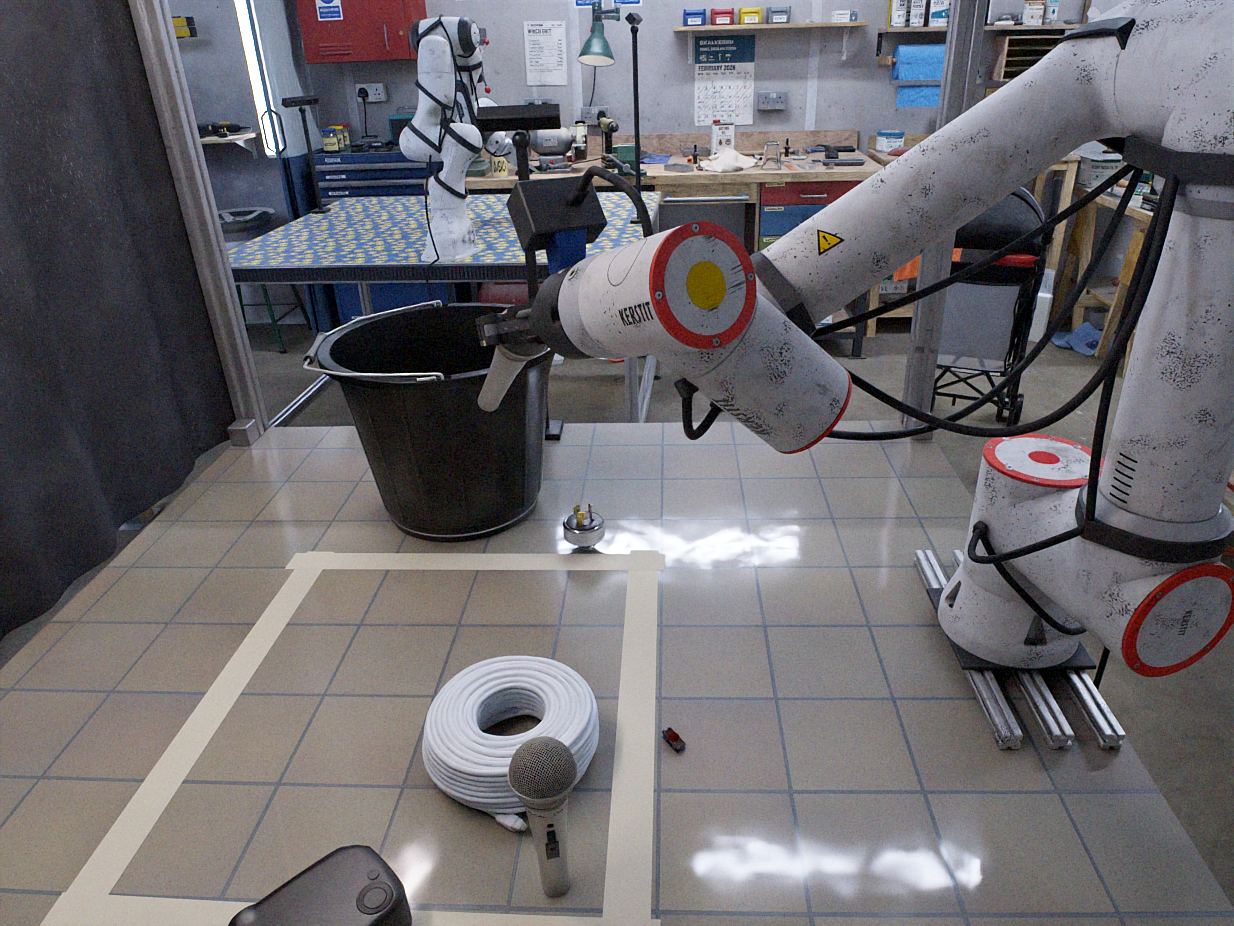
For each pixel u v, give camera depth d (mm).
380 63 4259
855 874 694
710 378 561
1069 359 4035
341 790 790
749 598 1040
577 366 4147
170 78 1239
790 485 1292
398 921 639
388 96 4331
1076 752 801
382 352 1250
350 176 4115
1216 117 538
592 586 1073
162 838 745
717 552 1133
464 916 671
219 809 773
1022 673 874
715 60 4173
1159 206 575
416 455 1084
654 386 3882
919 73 3979
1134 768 781
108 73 1198
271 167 4527
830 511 1219
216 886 700
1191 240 583
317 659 961
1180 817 1697
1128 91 603
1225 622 708
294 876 660
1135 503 675
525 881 699
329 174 4115
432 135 2512
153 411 1283
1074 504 771
